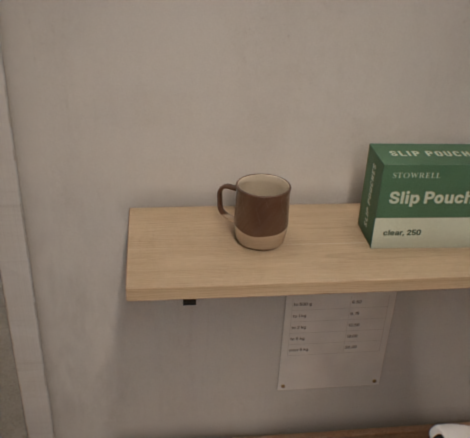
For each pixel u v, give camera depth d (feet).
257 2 3.142
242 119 3.427
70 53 3.157
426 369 4.475
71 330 3.963
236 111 3.401
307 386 4.405
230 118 3.416
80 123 3.335
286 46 3.264
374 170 3.167
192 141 3.454
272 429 4.585
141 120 3.365
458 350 4.423
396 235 3.217
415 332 4.296
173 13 3.122
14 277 3.681
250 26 3.195
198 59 3.245
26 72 3.176
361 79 3.395
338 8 3.201
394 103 3.482
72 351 4.042
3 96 3.175
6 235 3.546
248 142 3.495
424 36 3.321
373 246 3.237
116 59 3.197
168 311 3.977
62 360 4.068
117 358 4.110
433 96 3.489
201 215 3.485
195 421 4.459
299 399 4.471
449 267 3.117
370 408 4.597
